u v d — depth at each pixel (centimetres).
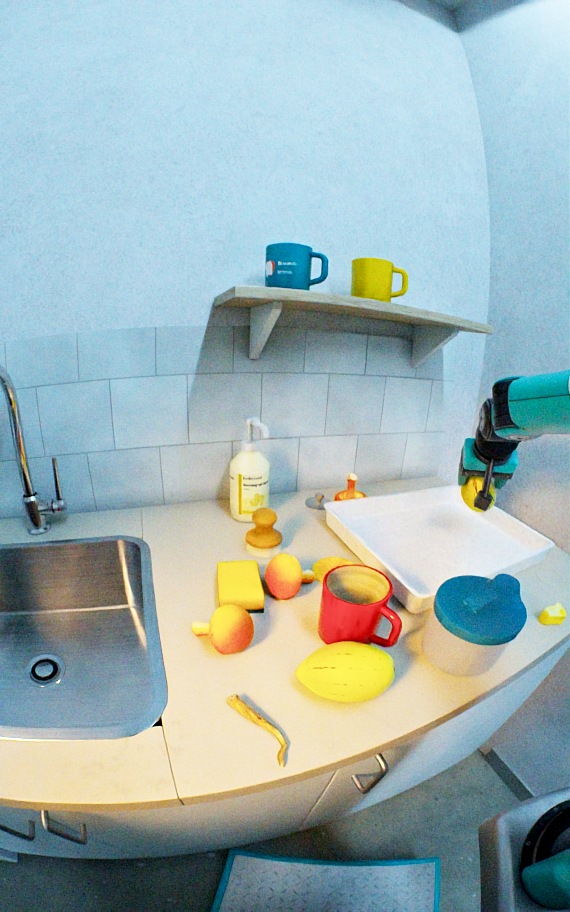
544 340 69.3
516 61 29.9
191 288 61.2
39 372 57.1
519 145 50.6
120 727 28.1
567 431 29.2
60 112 33.7
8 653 49.0
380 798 64.2
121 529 65.9
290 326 70.5
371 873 44.5
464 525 71.3
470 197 68.0
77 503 69.7
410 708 32.1
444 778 80.3
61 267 51.0
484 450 51.7
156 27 25.9
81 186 44.7
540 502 77.5
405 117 53.3
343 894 38.9
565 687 63.6
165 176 49.2
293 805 40.5
